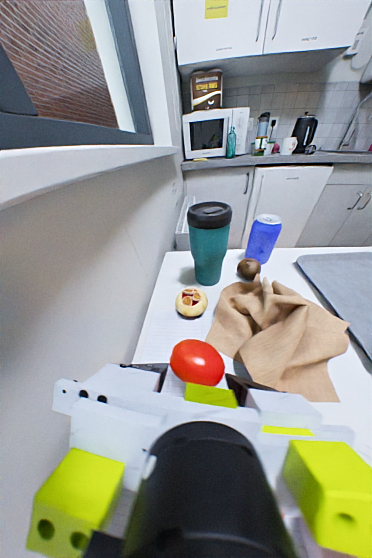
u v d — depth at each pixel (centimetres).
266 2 55.4
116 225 22.5
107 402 7.0
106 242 20.1
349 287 28.7
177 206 79.3
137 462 5.7
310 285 30.6
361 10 55.0
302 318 17.0
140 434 5.8
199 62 71.6
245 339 22.4
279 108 101.3
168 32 55.6
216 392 7.4
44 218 11.6
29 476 8.8
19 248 9.8
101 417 6.0
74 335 14.5
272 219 30.3
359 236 121.0
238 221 121.8
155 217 41.7
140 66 46.4
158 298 32.2
